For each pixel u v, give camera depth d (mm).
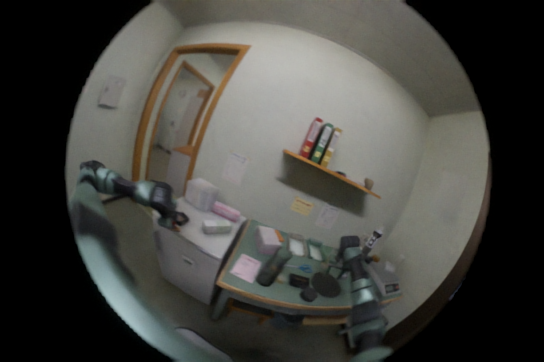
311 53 754
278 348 406
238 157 912
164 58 777
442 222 416
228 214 811
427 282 279
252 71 807
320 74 784
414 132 782
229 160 918
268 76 810
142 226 921
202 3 355
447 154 489
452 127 406
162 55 740
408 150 817
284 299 400
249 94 839
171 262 550
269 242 659
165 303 419
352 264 353
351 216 936
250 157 909
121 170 897
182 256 524
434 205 555
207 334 364
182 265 541
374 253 988
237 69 807
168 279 609
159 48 624
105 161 602
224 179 944
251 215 975
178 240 504
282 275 542
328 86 797
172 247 521
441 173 546
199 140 899
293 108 841
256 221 952
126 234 666
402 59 457
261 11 556
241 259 550
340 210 931
